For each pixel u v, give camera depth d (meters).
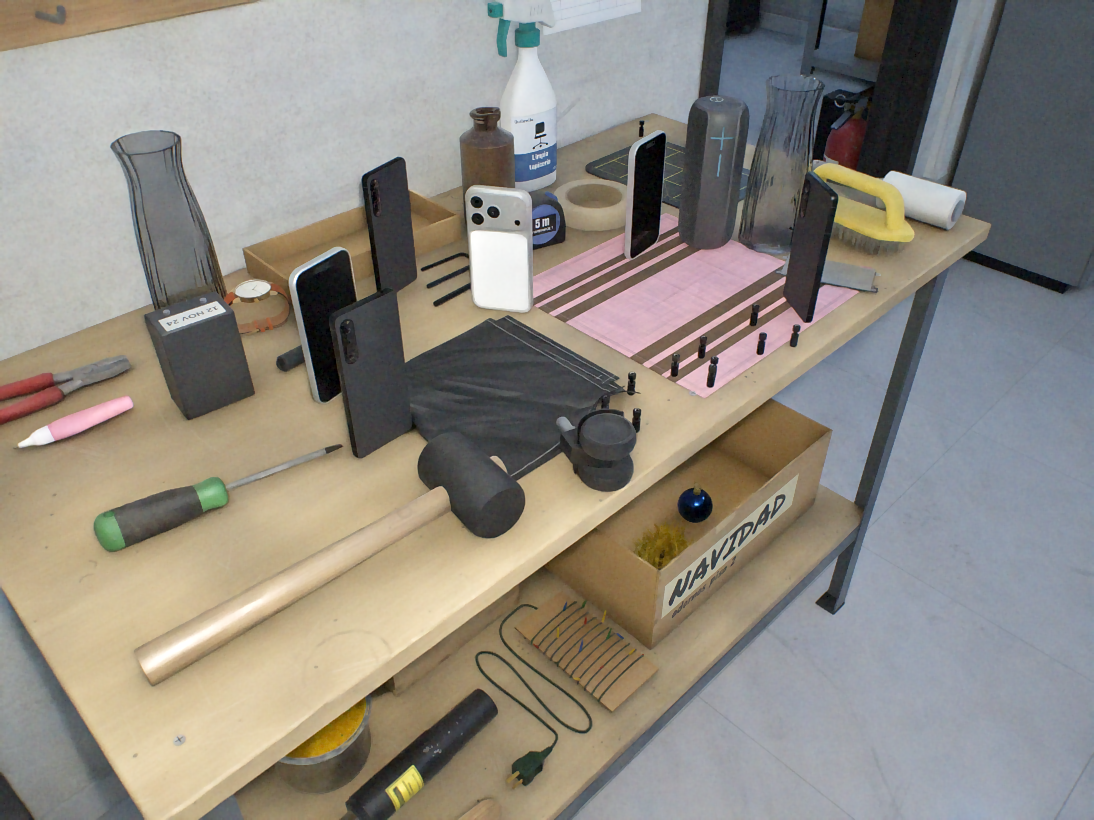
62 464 0.810
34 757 1.234
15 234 0.917
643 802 1.380
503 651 1.305
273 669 0.635
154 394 0.894
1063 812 1.366
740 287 1.057
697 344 0.961
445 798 1.127
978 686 1.544
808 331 0.983
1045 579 1.736
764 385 0.904
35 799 1.269
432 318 1.006
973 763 1.431
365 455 0.815
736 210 1.110
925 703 1.518
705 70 1.603
